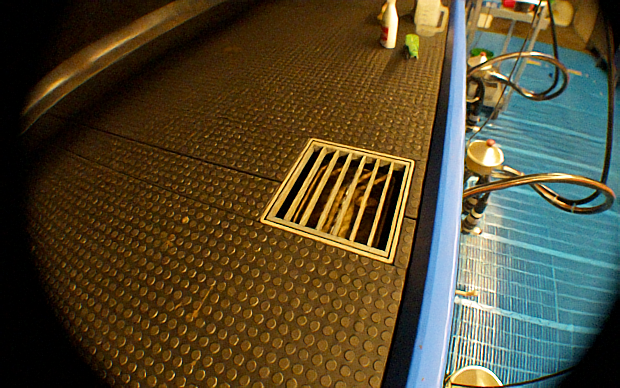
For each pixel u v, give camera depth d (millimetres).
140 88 1082
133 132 875
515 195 1697
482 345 1131
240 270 547
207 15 1711
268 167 743
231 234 605
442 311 440
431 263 502
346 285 521
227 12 1723
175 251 577
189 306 497
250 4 1821
